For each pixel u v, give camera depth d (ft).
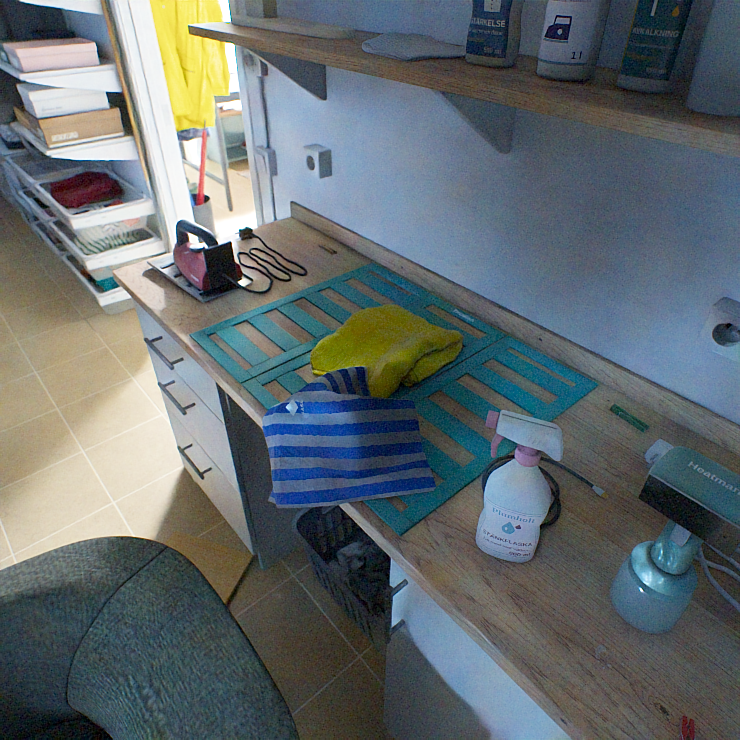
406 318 4.027
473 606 2.405
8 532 6.152
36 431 7.429
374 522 2.753
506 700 2.583
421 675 3.297
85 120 7.911
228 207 13.503
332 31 3.645
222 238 5.409
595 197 3.216
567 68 2.508
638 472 3.023
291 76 4.392
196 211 9.772
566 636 2.302
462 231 4.125
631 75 2.369
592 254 3.378
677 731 2.025
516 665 2.209
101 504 6.465
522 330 3.993
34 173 10.604
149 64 7.687
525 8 3.086
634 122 2.083
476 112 3.146
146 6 7.369
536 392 3.561
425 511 2.788
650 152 2.885
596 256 3.363
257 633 5.261
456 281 4.390
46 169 10.948
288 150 5.479
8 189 13.448
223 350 3.888
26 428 7.474
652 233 3.046
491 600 2.428
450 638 2.781
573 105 2.236
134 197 9.868
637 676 2.177
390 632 3.063
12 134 10.827
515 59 2.831
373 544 5.904
